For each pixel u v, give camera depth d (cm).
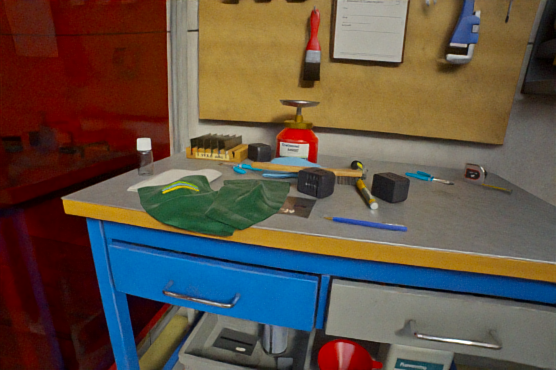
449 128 94.9
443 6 84.8
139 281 60.6
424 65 90.9
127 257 59.3
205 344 105.3
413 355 82.8
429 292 49.9
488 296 60.2
